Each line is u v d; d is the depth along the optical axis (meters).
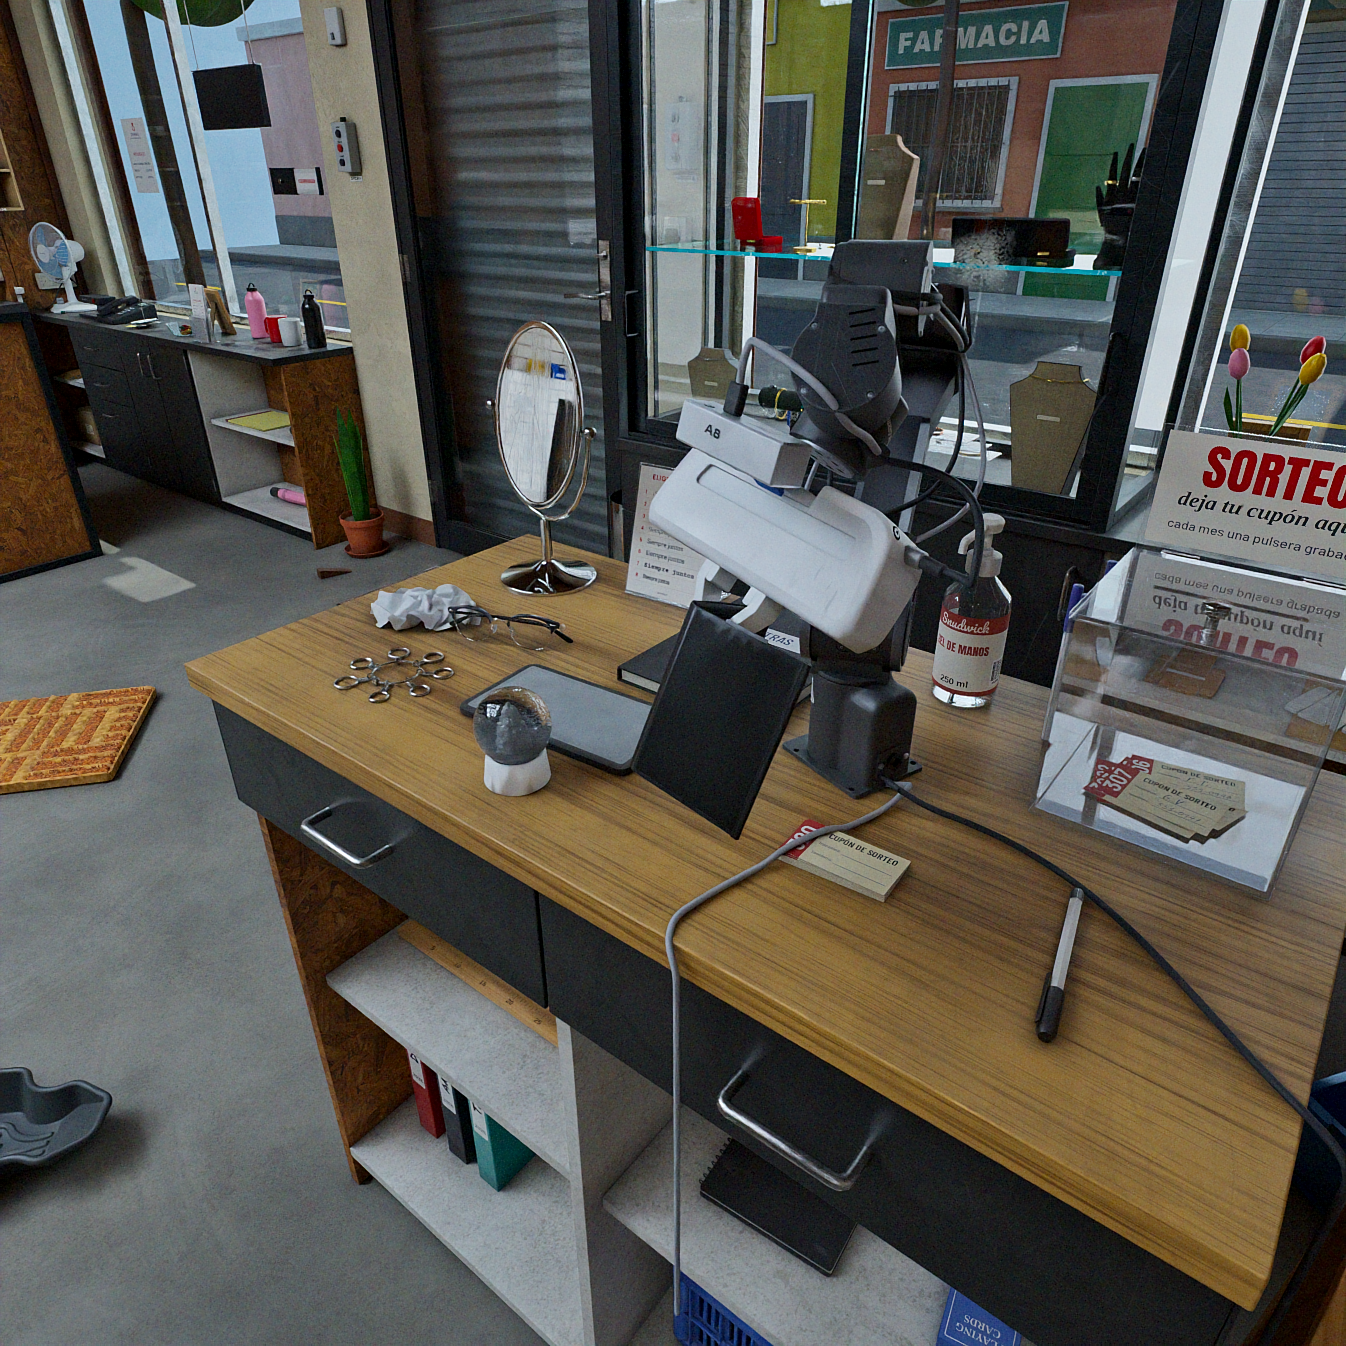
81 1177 1.434
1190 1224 0.455
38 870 2.067
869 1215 0.630
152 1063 1.617
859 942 0.622
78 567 3.653
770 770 0.800
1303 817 0.738
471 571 1.202
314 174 3.539
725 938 0.626
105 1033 1.674
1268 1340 0.559
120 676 2.860
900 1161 0.589
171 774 2.393
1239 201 1.833
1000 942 0.621
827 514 0.554
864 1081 0.556
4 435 3.396
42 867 2.076
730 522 0.604
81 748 2.444
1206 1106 0.512
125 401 4.351
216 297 3.858
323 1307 1.268
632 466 2.413
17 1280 1.301
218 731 2.575
